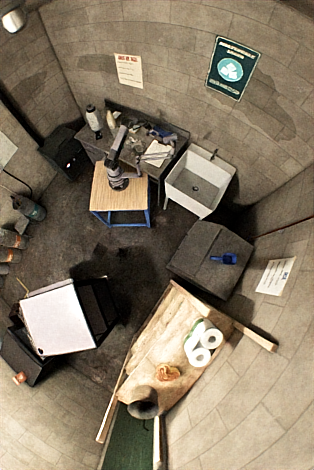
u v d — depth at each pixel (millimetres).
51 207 2438
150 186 2491
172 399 841
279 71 534
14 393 899
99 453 757
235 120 1111
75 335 1145
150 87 1221
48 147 1842
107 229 2375
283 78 559
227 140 1361
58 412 1061
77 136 1648
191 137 1603
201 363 698
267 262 1037
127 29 664
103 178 1665
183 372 884
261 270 1058
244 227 1897
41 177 2264
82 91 1623
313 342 376
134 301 2204
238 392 526
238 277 1286
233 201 2191
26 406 857
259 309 832
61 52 999
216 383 703
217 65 743
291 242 867
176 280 2256
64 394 1386
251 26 353
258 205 1793
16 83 948
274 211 1309
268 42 398
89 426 1097
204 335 726
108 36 758
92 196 1630
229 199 2211
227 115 1112
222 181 1771
